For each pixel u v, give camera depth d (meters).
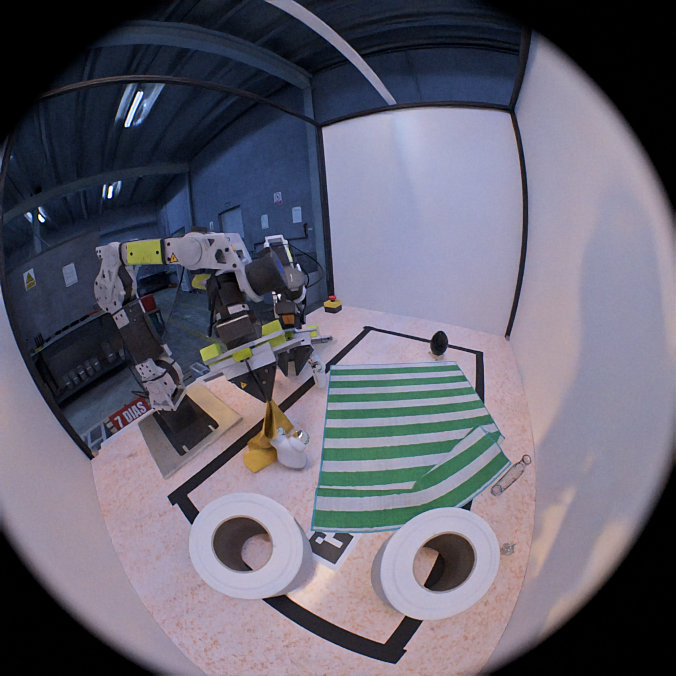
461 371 0.585
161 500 0.272
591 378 0.155
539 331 0.416
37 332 1.097
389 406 0.503
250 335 0.320
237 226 7.141
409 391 0.542
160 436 0.414
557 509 0.116
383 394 0.544
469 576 0.094
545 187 0.284
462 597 0.073
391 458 0.373
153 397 0.381
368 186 0.821
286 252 0.650
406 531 0.173
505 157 0.420
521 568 0.091
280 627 0.099
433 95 1.339
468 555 0.126
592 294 0.167
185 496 0.294
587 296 0.184
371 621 0.105
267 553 0.218
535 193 0.365
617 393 0.083
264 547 0.228
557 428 0.224
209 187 4.476
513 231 0.553
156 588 0.103
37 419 0.136
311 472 0.364
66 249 1.306
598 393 0.128
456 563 0.139
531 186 0.381
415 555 0.142
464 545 0.141
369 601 0.138
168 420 0.398
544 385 0.333
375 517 0.267
